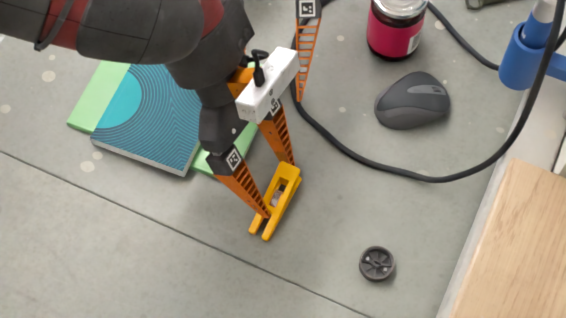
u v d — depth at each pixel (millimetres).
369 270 977
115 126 1042
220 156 913
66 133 1066
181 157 1023
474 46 1122
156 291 972
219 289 973
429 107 1041
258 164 1045
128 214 1016
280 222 1010
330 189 1029
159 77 1074
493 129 1065
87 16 660
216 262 988
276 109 971
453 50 1119
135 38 685
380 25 1046
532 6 1151
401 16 1017
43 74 1106
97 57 698
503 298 794
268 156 1050
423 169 1041
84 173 1041
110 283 977
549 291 797
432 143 1057
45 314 961
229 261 988
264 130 986
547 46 762
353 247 995
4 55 1120
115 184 1034
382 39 1067
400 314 958
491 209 839
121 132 1039
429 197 1024
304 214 1014
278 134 987
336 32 1133
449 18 1143
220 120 893
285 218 1012
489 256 813
